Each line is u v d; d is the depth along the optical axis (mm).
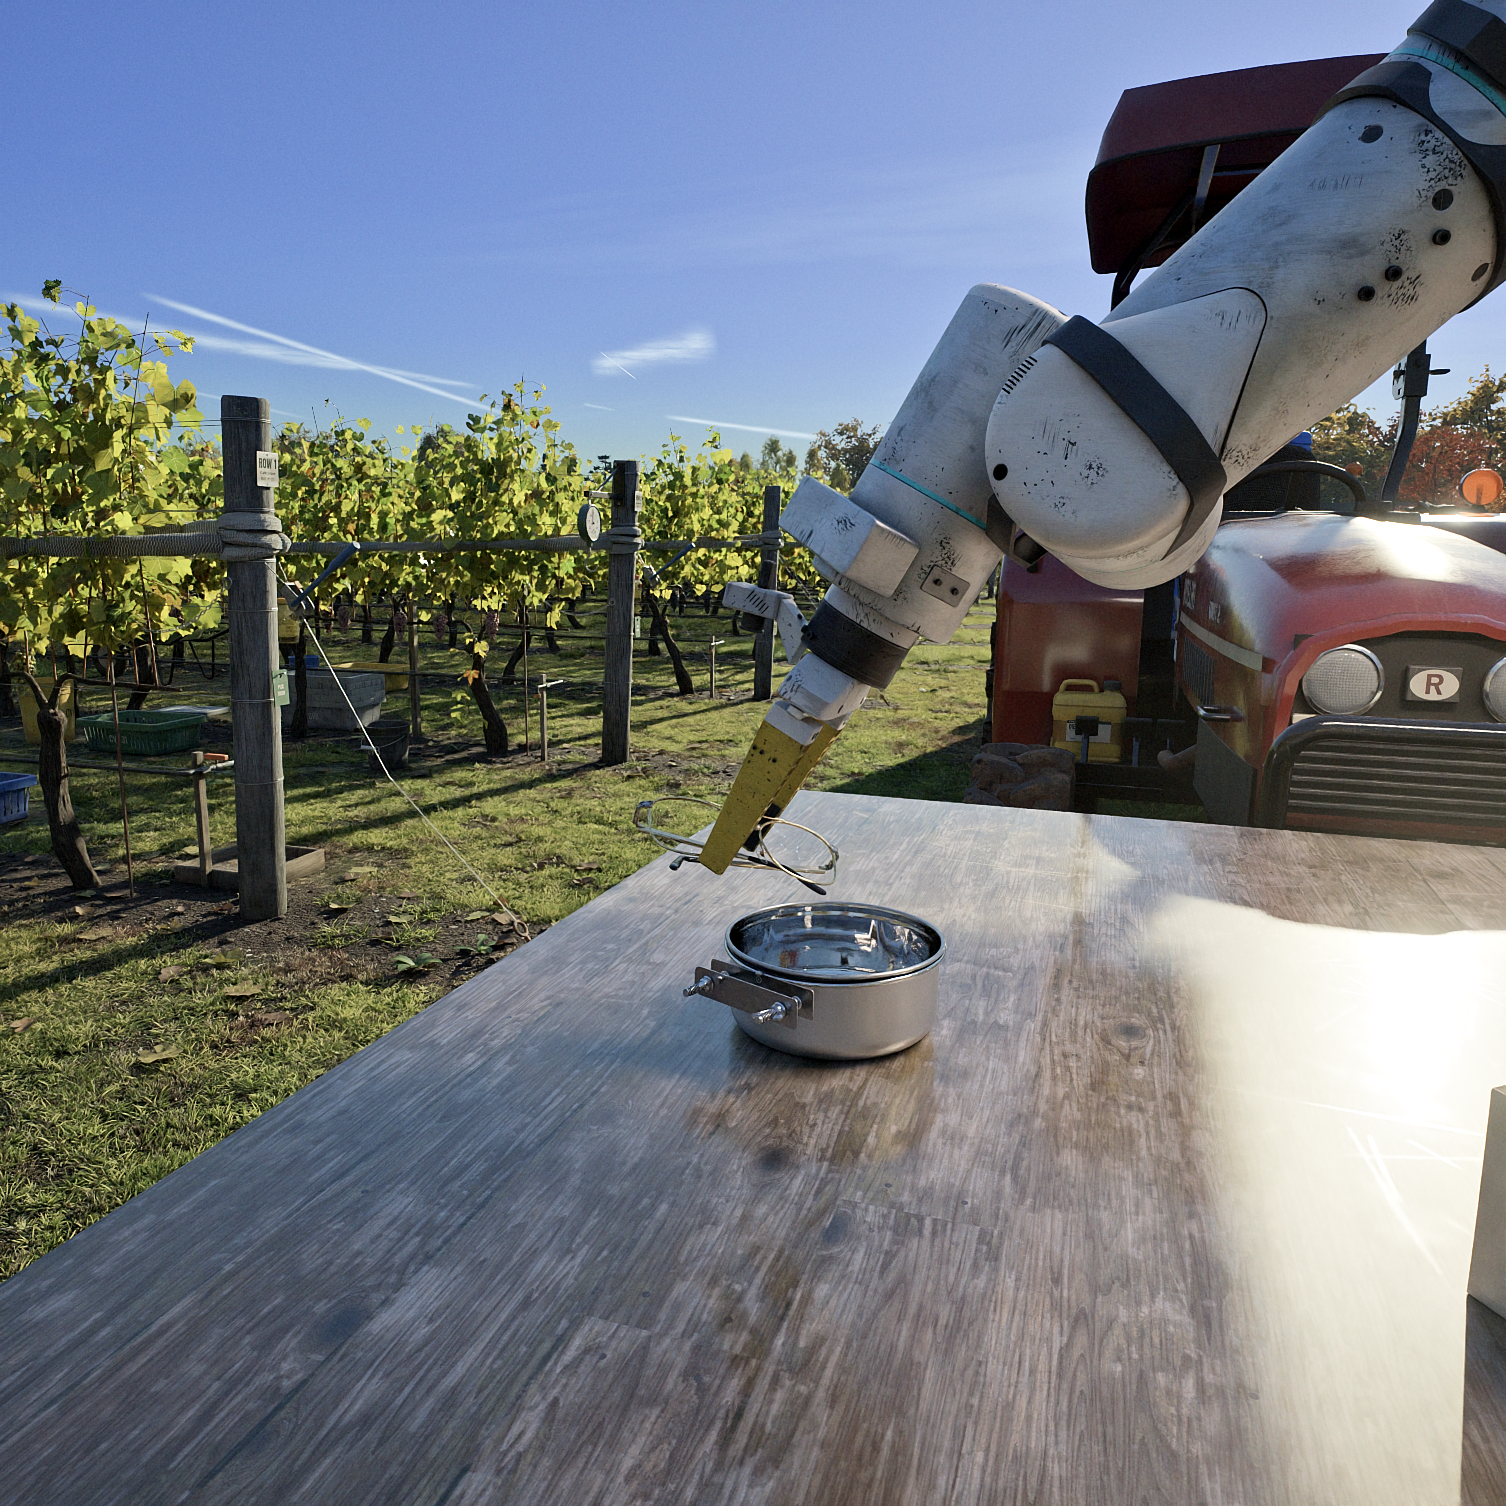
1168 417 471
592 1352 488
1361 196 453
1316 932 1030
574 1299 523
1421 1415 455
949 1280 539
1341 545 1955
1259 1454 435
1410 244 452
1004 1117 693
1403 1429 448
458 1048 780
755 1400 462
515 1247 561
